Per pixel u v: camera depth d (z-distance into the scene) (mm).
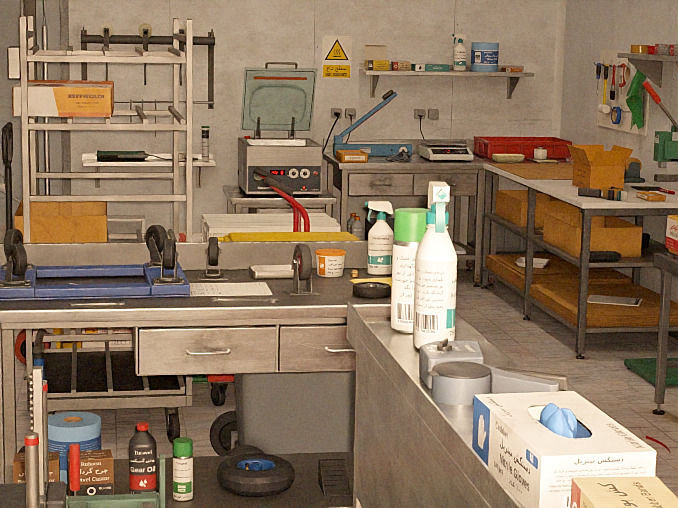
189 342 4290
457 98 9830
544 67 9895
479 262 9363
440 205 2082
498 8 9767
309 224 5761
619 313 7523
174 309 4234
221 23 9472
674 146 6837
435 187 2073
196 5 9424
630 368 7170
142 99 9390
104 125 5547
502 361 2078
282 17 9532
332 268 4769
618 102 8776
